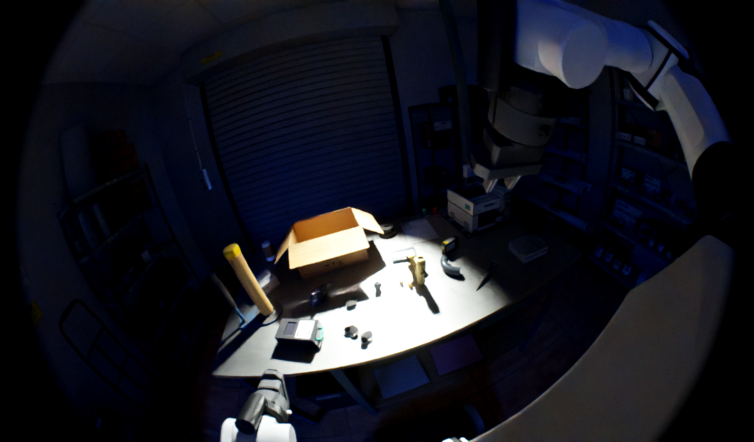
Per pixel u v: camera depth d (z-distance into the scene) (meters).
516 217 0.991
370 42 1.764
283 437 0.179
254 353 0.520
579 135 1.500
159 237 1.499
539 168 0.243
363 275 0.826
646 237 0.718
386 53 1.834
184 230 1.981
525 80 0.140
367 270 0.851
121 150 0.794
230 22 1.092
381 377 0.935
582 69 0.085
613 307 0.888
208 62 1.235
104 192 0.753
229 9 0.899
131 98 0.978
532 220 0.879
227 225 2.220
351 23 1.430
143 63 0.802
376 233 1.108
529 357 0.943
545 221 2.250
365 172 2.334
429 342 0.522
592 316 0.949
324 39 1.596
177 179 1.828
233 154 1.901
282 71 1.701
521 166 0.242
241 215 2.174
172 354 0.923
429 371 0.932
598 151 1.313
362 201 2.460
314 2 1.271
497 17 0.098
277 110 1.854
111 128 0.779
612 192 1.244
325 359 0.505
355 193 2.400
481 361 0.902
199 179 1.922
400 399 0.811
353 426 0.807
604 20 0.056
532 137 0.179
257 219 2.243
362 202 2.463
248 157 1.960
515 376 0.869
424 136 2.131
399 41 1.850
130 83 0.890
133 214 1.005
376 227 0.911
